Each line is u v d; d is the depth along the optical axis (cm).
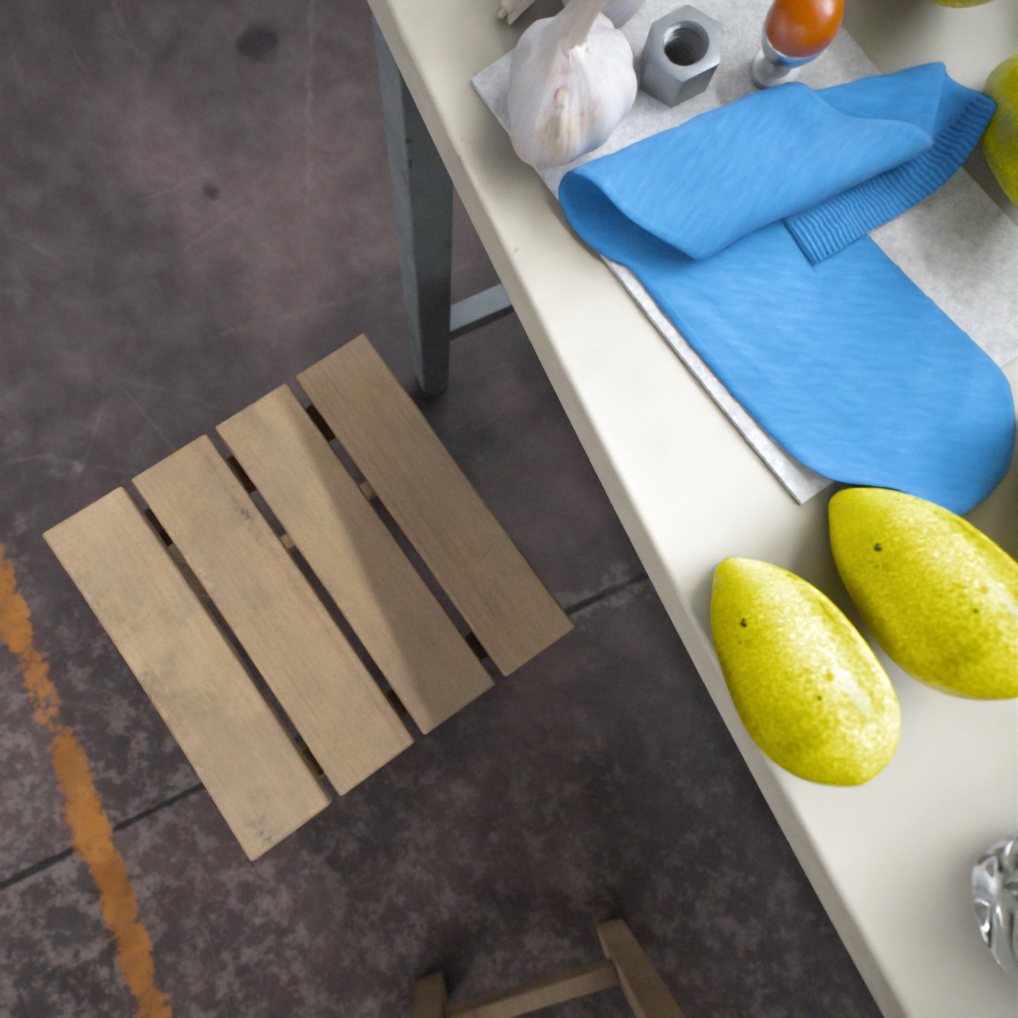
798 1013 101.2
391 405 64.5
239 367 112.7
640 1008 80.3
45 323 113.3
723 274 36.1
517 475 110.8
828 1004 101.4
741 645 29.9
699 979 101.5
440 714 60.9
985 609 28.0
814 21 34.1
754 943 102.2
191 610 61.8
